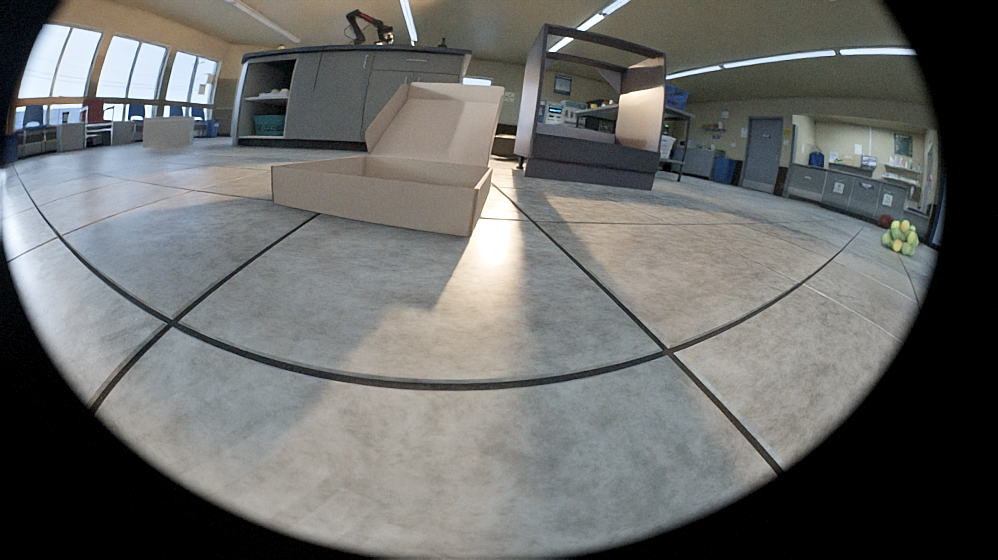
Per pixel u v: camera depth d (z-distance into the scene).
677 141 6.538
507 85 5.964
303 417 0.056
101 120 0.994
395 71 1.582
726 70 3.079
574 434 0.061
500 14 3.265
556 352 0.128
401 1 2.817
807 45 1.044
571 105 5.996
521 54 5.110
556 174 1.054
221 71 3.688
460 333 0.145
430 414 0.076
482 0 2.847
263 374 0.074
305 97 1.552
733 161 4.372
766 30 1.380
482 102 0.785
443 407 0.081
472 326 0.153
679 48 3.014
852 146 1.756
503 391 0.095
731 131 4.544
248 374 0.069
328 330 0.126
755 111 3.719
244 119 1.580
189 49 2.488
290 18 3.056
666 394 0.075
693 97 5.363
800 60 1.440
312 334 0.118
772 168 3.441
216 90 3.767
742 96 3.928
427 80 1.622
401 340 0.131
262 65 1.575
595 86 6.154
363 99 1.609
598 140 1.441
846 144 1.949
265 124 1.834
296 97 1.542
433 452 0.051
